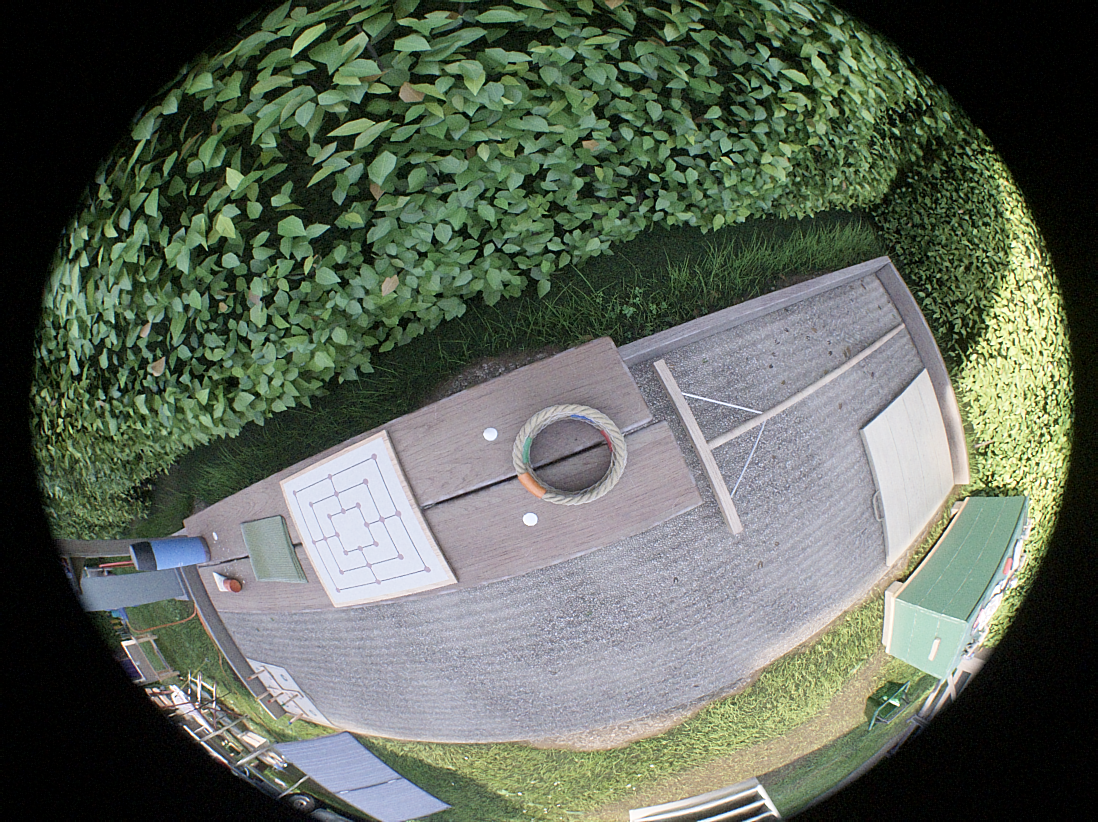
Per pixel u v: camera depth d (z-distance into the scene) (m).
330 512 0.447
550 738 0.653
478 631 0.781
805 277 0.954
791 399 0.798
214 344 0.463
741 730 0.575
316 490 0.456
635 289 0.975
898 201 0.699
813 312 0.924
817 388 0.809
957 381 0.806
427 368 0.960
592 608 0.784
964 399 0.702
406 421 0.481
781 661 0.666
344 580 0.420
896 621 0.517
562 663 0.743
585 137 0.537
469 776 0.566
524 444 0.409
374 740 0.624
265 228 0.358
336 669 0.737
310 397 0.943
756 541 0.790
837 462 0.813
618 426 0.462
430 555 0.427
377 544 0.433
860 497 0.776
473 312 0.989
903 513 0.708
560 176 0.479
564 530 0.436
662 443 0.453
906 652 0.368
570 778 0.546
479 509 0.448
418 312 0.823
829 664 0.614
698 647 0.723
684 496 0.435
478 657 0.758
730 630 0.727
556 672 0.735
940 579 0.423
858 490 0.783
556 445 0.462
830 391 0.863
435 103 0.245
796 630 0.692
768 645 0.692
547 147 0.462
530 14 0.148
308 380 0.787
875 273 0.948
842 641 0.632
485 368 0.949
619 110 0.364
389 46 0.161
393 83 0.191
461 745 0.642
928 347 0.784
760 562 0.773
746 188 0.617
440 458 0.467
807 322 0.917
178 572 0.784
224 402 0.585
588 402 0.471
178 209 0.181
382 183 0.343
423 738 0.646
